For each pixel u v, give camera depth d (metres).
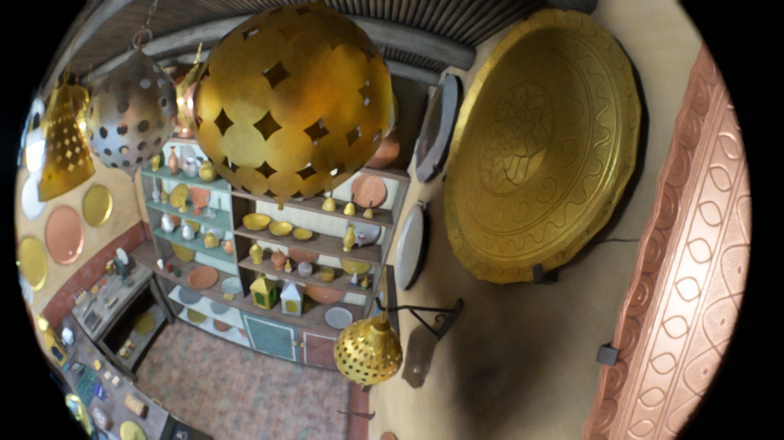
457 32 0.452
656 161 0.082
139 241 1.414
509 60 0.322
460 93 0.605
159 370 1.009
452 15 0.369
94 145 0.106
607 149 0.136
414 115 1.189
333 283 1.460
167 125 0.212
